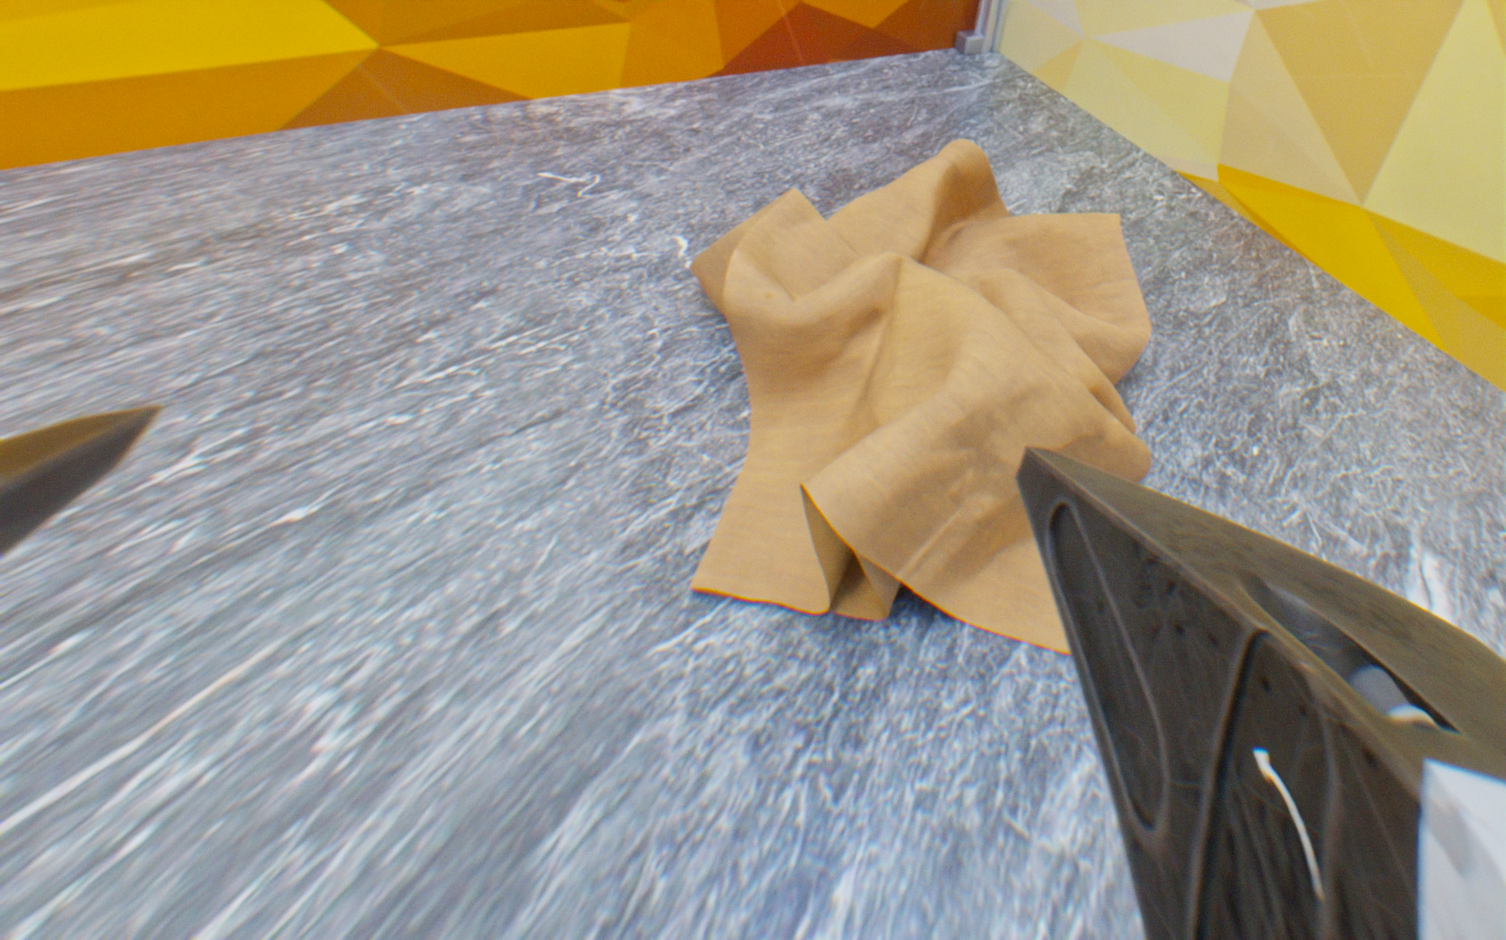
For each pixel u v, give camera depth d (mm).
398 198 396
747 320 287
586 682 228
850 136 526
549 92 508
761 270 297
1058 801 222
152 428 288
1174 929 77
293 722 226
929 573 243
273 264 348
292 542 256
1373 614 84
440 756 219
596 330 338
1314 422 360
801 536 268
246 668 235
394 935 203
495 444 284
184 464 277
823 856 208
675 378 322
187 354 310
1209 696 77
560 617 240
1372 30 445
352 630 238
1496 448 367
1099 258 373
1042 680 243
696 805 212
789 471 288
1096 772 228
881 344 294
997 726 232
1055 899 210
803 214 323
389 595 244
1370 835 64
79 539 264
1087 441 261
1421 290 433
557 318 341
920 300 279
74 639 246
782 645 240
